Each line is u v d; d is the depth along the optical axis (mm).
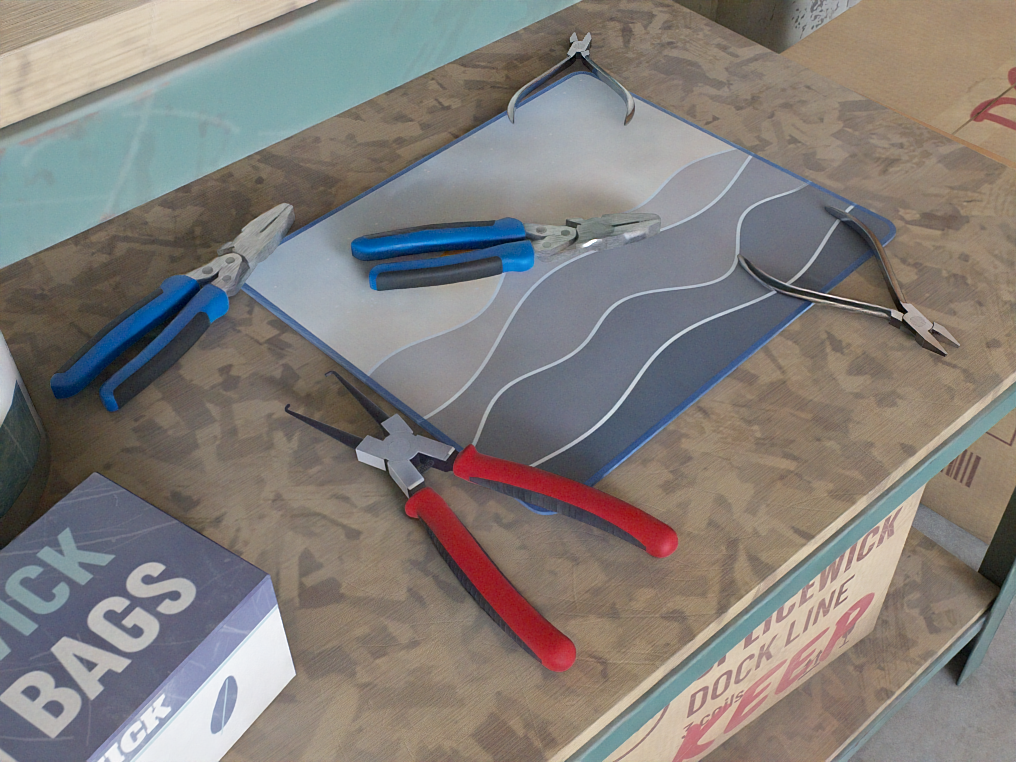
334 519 635
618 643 580
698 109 897
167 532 531
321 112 242
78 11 206
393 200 822
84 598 507
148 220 814
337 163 856
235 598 506
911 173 837
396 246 768
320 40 232
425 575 609
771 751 950
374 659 576
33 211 211
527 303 747
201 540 527
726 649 610
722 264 770
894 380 700
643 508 637
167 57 216
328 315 742
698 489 645
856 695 983
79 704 473
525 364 710
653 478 651
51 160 208
